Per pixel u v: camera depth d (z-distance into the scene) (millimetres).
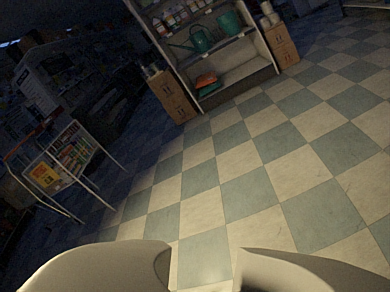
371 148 815
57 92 3055
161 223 1274
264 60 2031
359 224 625
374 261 492
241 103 1912
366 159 796
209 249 944
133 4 1728
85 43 4494
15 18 2795
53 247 1795
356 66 1321
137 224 1392
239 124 1660
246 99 1918
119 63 5807
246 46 2195
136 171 2048
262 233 861
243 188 1136
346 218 678
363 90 1108
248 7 5730
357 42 1555
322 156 975
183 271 913
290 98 1528
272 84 1861
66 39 3414
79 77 3554
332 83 1355
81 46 4279
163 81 2049
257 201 1015
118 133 3380
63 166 1386
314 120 1201
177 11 1900
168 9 1901
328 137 1038
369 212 629
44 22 3982
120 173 2236
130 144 2783
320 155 988
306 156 1041
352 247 582
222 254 885
